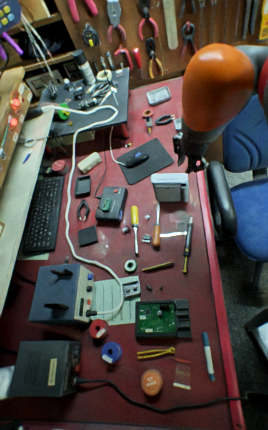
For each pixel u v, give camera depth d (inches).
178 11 41.68
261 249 43.75
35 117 40.53
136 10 41.55
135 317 29.85
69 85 49.51
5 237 29.60
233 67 15.73
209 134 20.90
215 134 21.14
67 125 44.56
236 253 61.88
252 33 44.04
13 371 29.07
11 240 29.14
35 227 39.92
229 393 24.58
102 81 46.58
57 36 47.60
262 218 45.96
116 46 46.26
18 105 34.33
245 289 57.39
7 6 28.63
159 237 33.87
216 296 29.13
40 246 38.00
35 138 37.13
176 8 41.33
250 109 37.42
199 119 19.10
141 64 49.10
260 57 17.69
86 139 48.02
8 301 34.92
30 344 28.18
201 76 16.36
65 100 48.69
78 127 43.46
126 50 46.40
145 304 29.83
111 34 44.56
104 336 30.05
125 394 26.59
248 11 41.32
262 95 16.06
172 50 46.85
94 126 42.46
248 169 47.49
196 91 17.18
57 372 26.02
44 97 51.21
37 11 41.88
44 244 38.05
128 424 25.65
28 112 39.53
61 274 29.69
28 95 37.99
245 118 38.45
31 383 26.16
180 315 28.39
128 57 47.37
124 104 43.31
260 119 38.99
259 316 37.58
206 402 24.56
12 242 28.96
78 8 41.40
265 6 40.36
